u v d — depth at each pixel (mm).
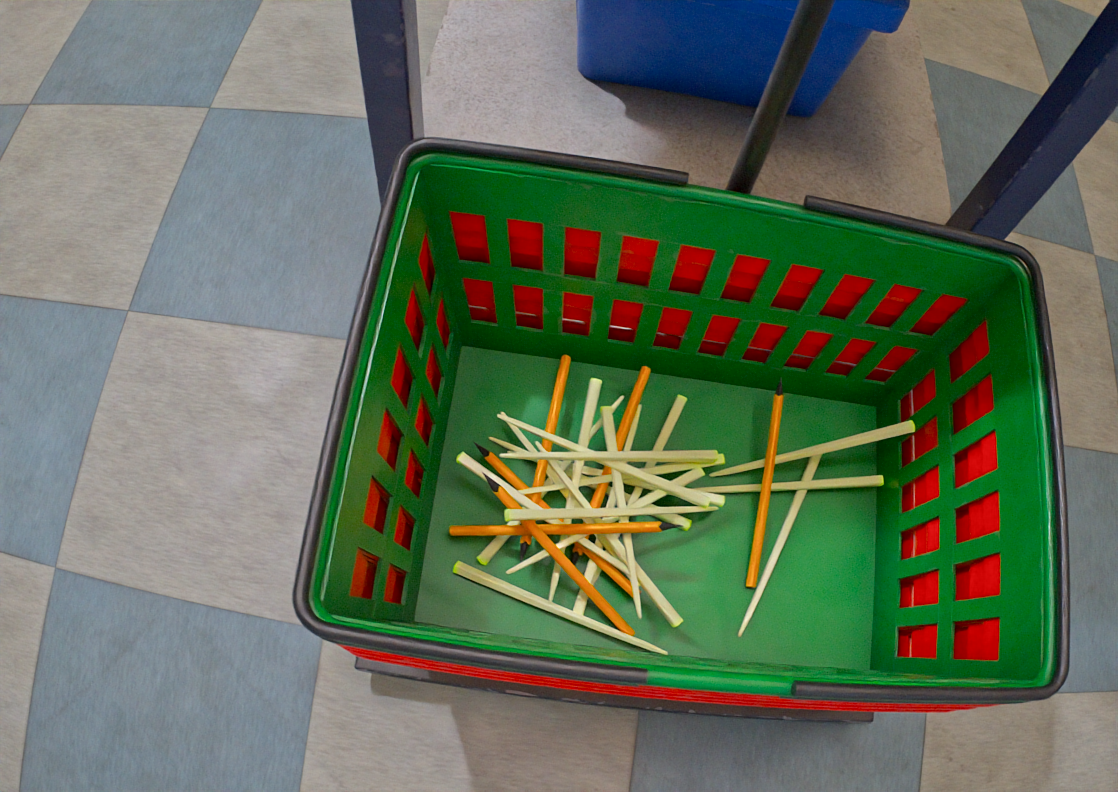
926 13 1190
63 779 693
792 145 817
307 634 779
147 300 897
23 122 986
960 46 1168
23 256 908
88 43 1046
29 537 784
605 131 803
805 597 676
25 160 962
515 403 721
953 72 1140
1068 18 1250
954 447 610
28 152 967
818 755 768
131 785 701
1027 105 1134
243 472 834
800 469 718
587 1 717
